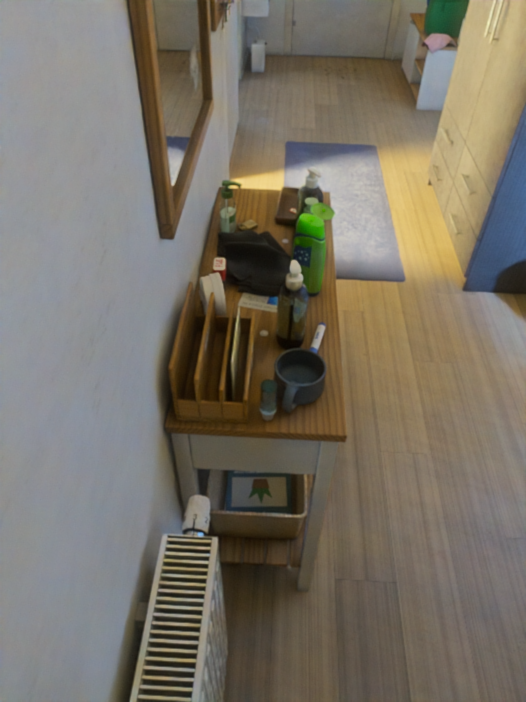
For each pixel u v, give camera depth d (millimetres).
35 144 458
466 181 2642
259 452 1114
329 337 1225
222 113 1743
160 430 1026
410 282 2715
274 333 1230
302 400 1057
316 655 1503
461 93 2786
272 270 1378
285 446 1095
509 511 1829
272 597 1611
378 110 4287
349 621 1568
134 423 831
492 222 2391
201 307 1289
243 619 1566
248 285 1335
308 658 1497
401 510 1823
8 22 405
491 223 2395
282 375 1116
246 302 1305
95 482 659
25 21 431
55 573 548
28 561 485
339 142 3854
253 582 1641
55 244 509
